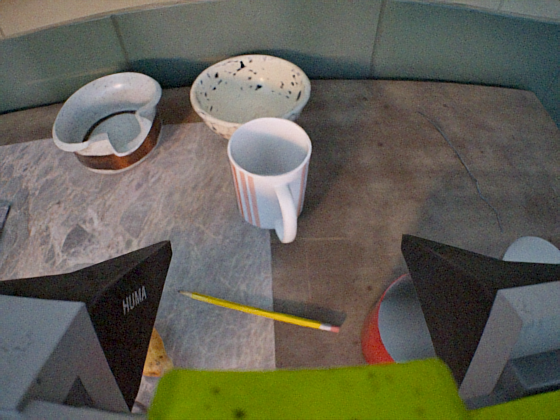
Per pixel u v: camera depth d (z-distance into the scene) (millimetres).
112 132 478
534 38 477
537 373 53
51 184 447
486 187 429
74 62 505
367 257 380
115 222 411
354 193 427
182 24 474
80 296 71
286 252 386
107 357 72
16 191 443
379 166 449
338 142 473
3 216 414
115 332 78
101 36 473
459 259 90
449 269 88
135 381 86
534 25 456
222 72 497
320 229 401
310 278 369
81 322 63
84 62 508
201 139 481
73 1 415
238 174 337
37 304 64
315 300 356
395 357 318
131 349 86
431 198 421
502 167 447
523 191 424
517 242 302
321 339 333
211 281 369
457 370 79
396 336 329
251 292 361
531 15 442
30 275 371
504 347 60
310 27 490
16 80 513
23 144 496
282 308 352
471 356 73
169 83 565
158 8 447
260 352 327
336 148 467
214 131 455
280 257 383
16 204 430
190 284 367
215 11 461
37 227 409
